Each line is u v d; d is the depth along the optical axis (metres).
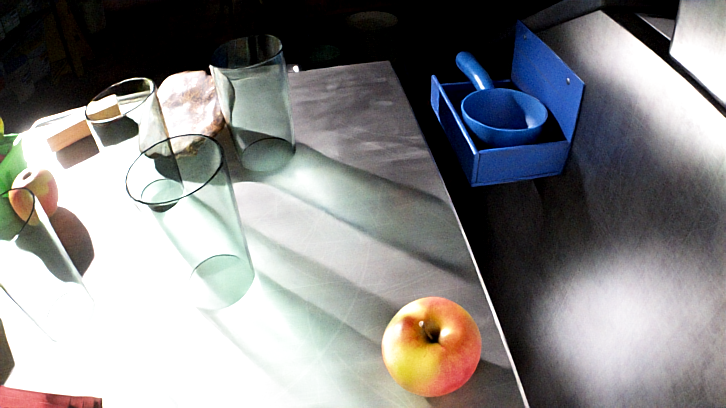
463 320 0.270
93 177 0.469
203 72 0.485
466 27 2.760
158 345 0.320
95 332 0.326
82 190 0.454
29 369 0.296
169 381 0.299
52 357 0.306
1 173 0.427
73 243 0.397
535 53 0.563
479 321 0.328
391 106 0.528
